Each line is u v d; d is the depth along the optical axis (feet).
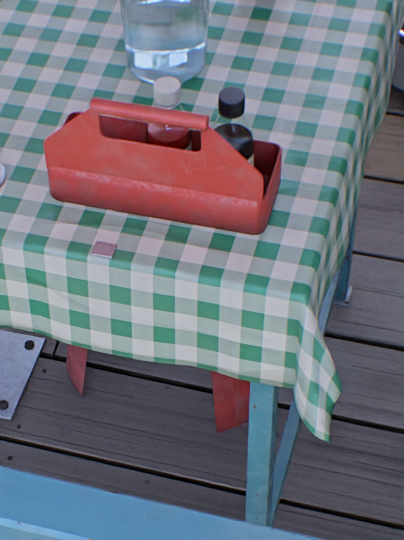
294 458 7.249
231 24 5.684
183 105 5.384
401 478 7.128
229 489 7.176
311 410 4.893
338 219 5.100
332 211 4.990
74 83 5.508
